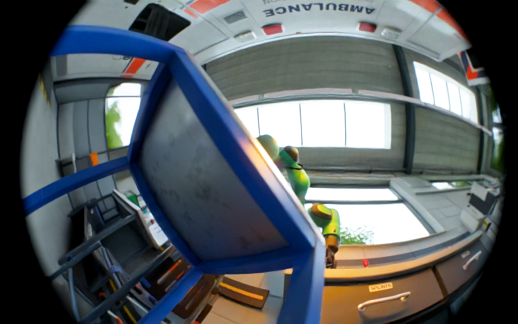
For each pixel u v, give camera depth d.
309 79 2.226
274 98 2.466
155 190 0.304
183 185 0.245
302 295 0.095
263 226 0.204
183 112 0.197
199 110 0.150
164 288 0.276
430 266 0.138
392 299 0.122
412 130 1.558
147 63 0.983
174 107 0.202
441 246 0.324
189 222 0.278
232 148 0.149
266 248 0.217
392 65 1.442
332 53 1.879
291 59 2.197
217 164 0.200
